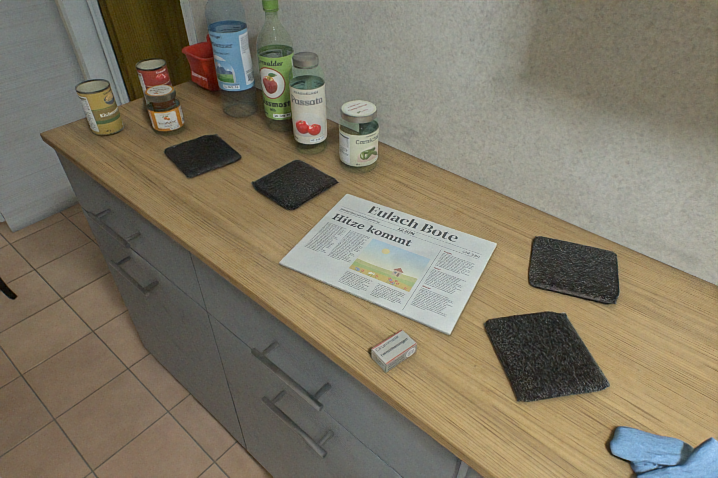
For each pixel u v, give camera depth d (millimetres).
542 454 607
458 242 894
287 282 825
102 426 1588
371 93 1126
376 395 718
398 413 699
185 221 947
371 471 878
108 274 2103
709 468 538
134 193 1015
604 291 796
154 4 2234
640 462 581
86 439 1556
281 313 774
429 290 804
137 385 1699
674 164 778
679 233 825
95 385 1700
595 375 678
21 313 1941
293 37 1207
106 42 2168
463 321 763
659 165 793
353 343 730
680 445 582
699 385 682
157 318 1398
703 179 761
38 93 2136
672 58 711
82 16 2056
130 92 2358
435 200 1001
